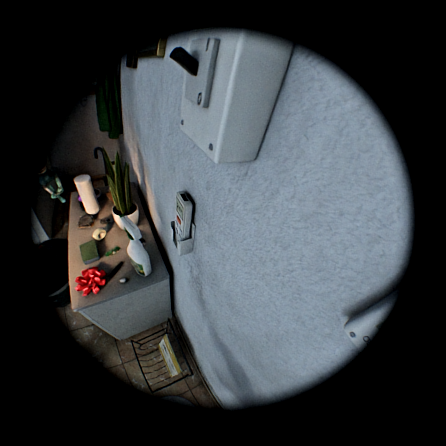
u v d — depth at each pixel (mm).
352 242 110
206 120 139
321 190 121
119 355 966
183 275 583
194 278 472
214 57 106
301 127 121
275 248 177
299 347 176
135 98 629
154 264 717
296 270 159
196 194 319
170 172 426
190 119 163
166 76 312
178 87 278
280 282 182
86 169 2017
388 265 91
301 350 174
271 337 220
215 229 286
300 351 176
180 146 330
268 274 196
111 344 1000
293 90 117
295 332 178
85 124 1678
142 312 838
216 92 118
